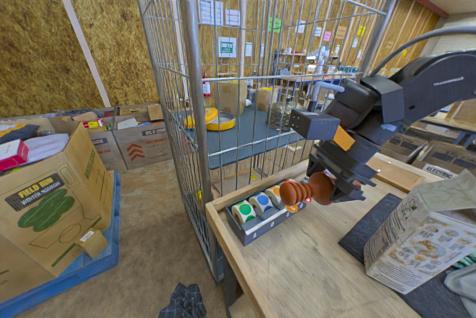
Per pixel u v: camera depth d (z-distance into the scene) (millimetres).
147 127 1865
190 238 1260
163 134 1999
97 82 2223
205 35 2685
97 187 1153
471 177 231
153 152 2033
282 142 671
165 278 1031
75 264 963
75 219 955
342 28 4350
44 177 795
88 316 873
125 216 1412
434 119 1640
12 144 817
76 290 966
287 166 2133
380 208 501
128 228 1317
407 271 288
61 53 1950
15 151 762
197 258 1137
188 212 1201
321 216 475
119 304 918
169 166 2057
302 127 239
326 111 289
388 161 746
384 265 310
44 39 1838
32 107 2020
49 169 810
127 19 2119
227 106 933
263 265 359
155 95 2688
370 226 446
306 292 319
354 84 243
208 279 1033
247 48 3174
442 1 5710
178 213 1454
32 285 851
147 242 1224
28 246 772
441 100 197
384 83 229
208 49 2806
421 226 249
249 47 3187
